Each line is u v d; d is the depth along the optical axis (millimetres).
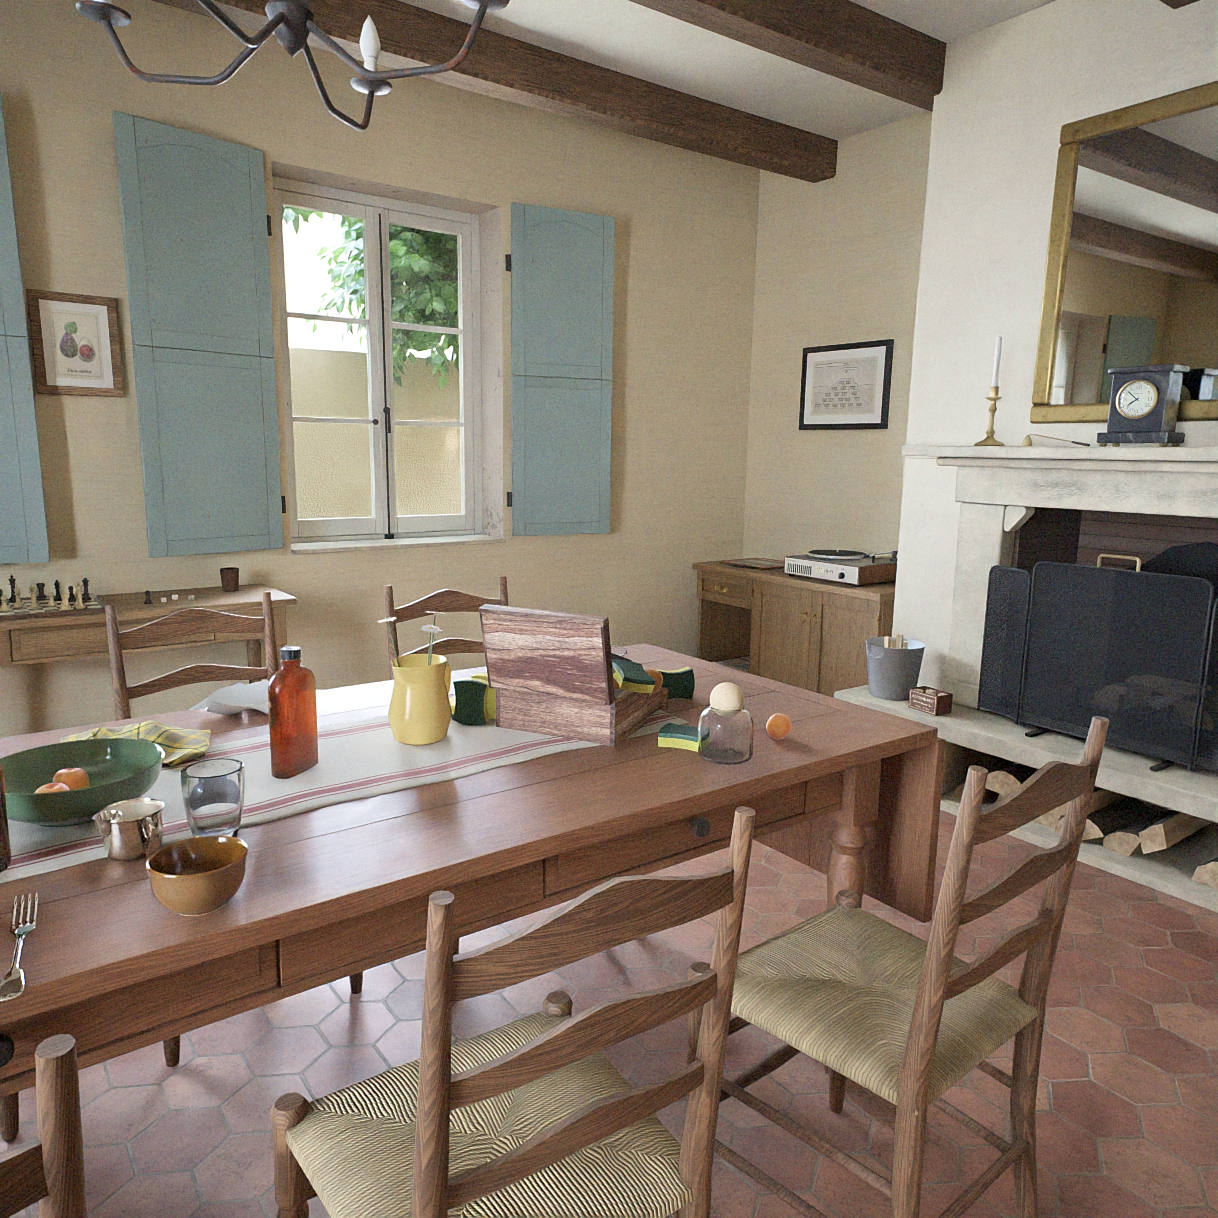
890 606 4079
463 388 4355
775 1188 1465
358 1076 1946
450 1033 839
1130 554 3575
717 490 5148
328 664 3953
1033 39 3224
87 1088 1911
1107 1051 2078
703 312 4895
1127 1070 2018
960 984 1258
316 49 3569
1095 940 2540
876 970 1558
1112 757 3005
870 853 2046
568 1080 1272
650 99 3878
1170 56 2898
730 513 5234
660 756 1668
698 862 2952
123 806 1274
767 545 5178
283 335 3837
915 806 1938
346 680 4013
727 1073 1971
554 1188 1092
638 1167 1129
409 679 1680
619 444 4697
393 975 2308
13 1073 1028
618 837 1499
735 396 5122
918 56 3401
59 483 3275
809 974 1542
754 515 5238
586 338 4382
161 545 3378
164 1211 1615
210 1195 1647
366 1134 1172
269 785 1500
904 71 3370
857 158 4480
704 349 4938
